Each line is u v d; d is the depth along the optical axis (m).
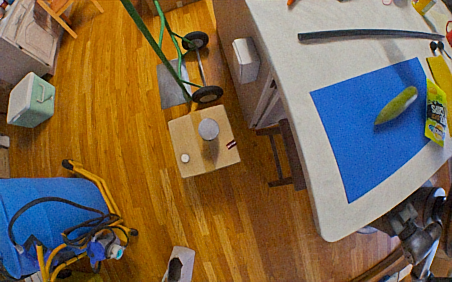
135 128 1.253
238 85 1.047
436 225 0.247
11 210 0.340
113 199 1.166
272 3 0.357
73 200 0.768
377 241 1.041
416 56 0.333
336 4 0.358
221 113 0.928
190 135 0.913
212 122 0.797
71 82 1.356
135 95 1.298
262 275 1.050
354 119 0.304
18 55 0.840
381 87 0.314
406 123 0.299
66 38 1.476
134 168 1.204
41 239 0.439
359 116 0.305
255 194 1.157
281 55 0.332
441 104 0.261
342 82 0.317
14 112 0.931
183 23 1.402
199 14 1.414
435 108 0.268
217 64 1.319
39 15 0.961
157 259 1.084
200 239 1.111
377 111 0.306
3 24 0.515
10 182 0.425
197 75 1.308
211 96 1.162
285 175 1.172
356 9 0.357
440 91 0.272
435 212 0.415
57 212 0.608
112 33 1.427
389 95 0.311
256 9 0.354
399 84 0.315
